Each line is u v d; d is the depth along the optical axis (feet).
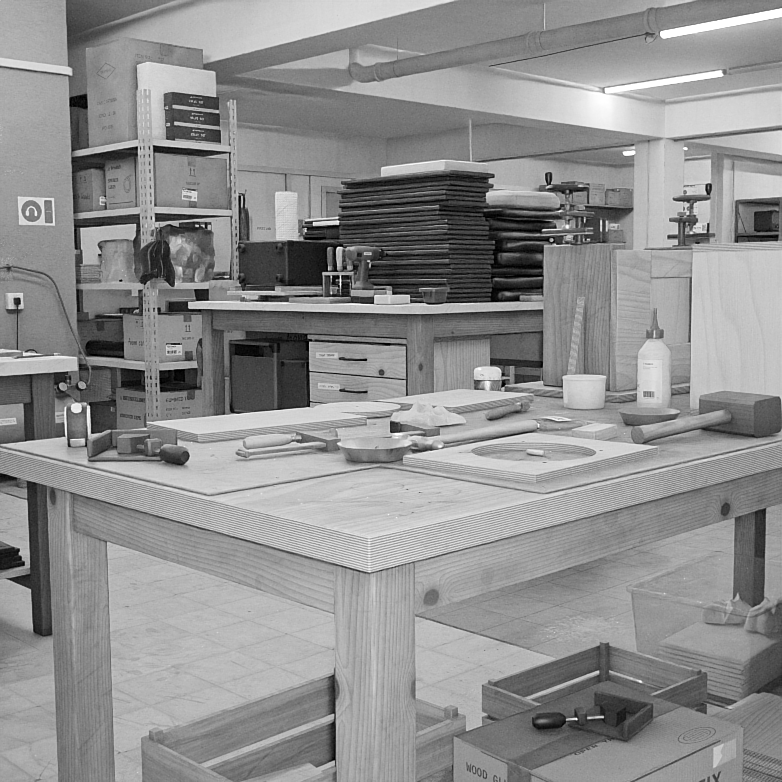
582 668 9.026
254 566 4.688
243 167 38.269
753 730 7.412
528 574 4.795
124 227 35.399
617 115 32.458
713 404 6.125
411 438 5.563
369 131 40.942
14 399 10.683
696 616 11.499
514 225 14.704
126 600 12.254
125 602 12.178
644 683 9.613
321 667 10.088
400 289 14.257
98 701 5.985
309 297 14.792
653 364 7.033
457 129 40.326
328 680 7.248
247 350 16.223
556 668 8.811
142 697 9.401
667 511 5.531
